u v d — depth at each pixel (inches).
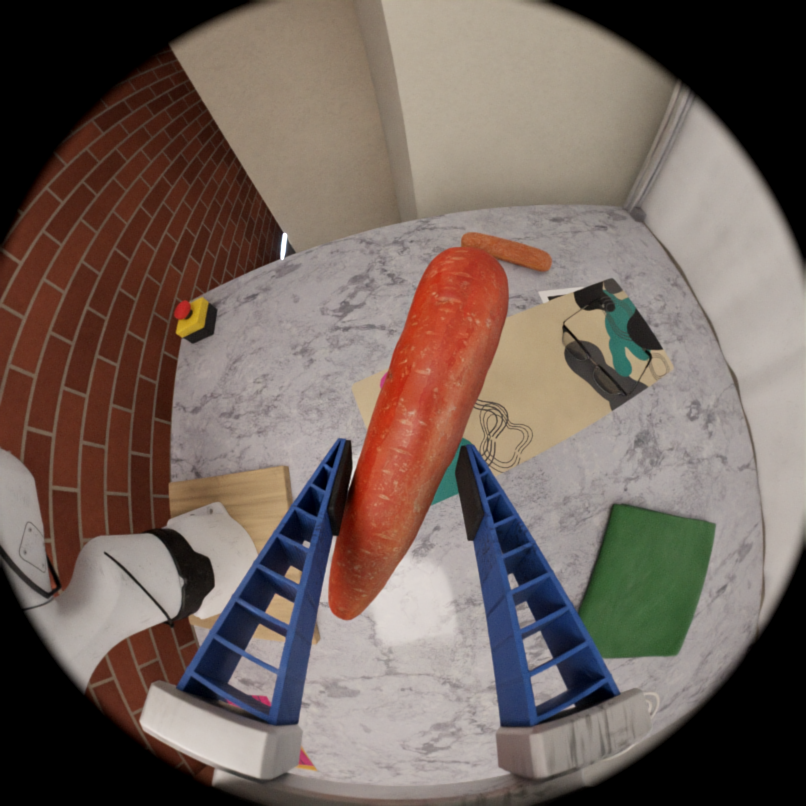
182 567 8.73
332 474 3.25
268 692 11.36
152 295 25.32
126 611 5.26
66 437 13.22
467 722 9.55
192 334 18.58
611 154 14.49
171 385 28.12
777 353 7.64
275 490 14.54
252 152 26.97
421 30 6.82
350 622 12.56
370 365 16.51
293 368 17.29
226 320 19.69
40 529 3.63
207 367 18.69
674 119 7.00
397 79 10.23
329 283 18.85
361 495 3.35
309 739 9.87
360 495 3.36
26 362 9.42
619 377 13.87
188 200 30.49
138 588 6.22
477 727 9.30
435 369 3.38
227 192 41.61
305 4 8.56
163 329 27.33
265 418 16.63
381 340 16.86
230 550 12.17
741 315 10.21
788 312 5.80
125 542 7.15
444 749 8.91
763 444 9.45
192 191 31.10
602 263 16.29
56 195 8.75
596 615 9.92
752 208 5.77
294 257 20.37
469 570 12.62
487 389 14.95
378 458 3.37
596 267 16.25
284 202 37.24
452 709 10.04
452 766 8.21
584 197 19.94
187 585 8.51
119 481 18.28
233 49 11.54
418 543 13.40
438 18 5.96
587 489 12.72
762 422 9.58
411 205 24.17
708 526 9.62
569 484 12.98
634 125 10.87
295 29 11.61
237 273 45.99
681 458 11.90
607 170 16.29
